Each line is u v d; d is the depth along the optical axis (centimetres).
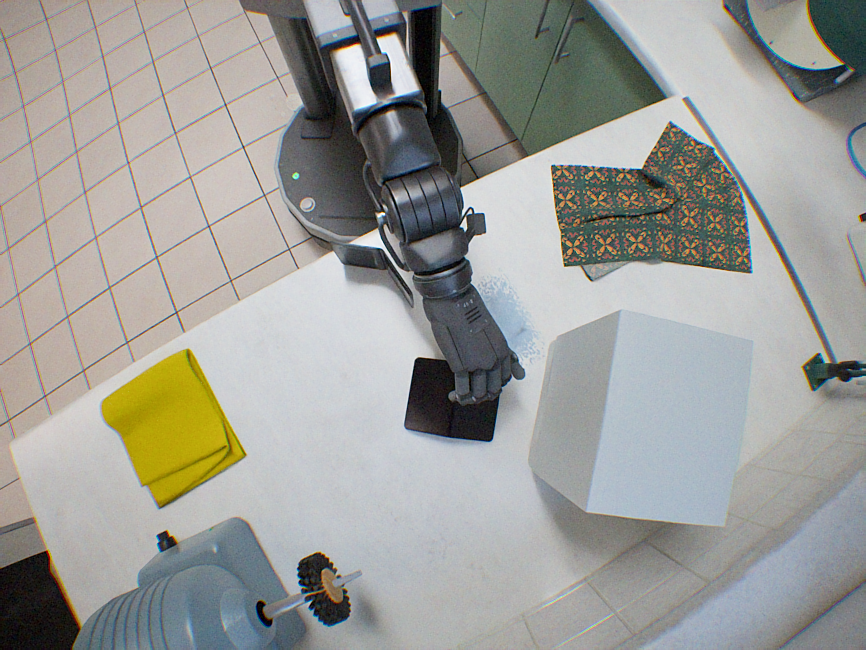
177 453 61.9
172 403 62.6
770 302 68.2
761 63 75.9
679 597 45.0
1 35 176.2
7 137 167.5
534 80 124.1
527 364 66.0
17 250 159.3
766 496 52.6
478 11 128.9
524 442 64.4
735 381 40.2
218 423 62.7
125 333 155.1
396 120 42.7
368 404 64.8
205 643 37.1
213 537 53.8
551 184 70.2
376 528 62.3
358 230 135.8
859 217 71.3
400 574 61.3
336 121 141.2
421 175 44.0
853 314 68.3
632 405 39.8
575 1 87.8
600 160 71.0
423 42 103.8
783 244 69.8
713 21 77.1
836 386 65.9
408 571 61.4
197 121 168.2
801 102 74.8
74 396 151.0
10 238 160.1
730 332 67.3
